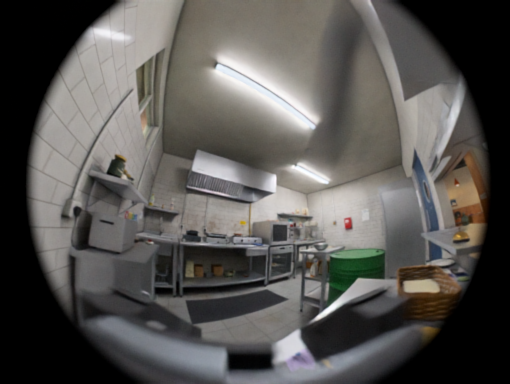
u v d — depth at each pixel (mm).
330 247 1629
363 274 761
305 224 4253
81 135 286
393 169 2493
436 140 461
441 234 435
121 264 410
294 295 1815
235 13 537
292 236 3041
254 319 1157
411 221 1547
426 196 1089
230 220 2974
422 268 207
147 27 320
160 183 2275
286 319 1142
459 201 2090
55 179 186
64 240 225
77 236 317
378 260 764
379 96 1054
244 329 955
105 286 321
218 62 957
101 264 348
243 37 738
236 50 854
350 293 316
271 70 1055
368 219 2867
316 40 706
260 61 966
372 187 2950
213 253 2530
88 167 388
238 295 1812
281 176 3531
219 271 2239
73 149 259
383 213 2078
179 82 1105
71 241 242
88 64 165
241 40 764
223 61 952
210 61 936
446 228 535
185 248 2238
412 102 601
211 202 2831
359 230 3008
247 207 3325
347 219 3338
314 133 1921
